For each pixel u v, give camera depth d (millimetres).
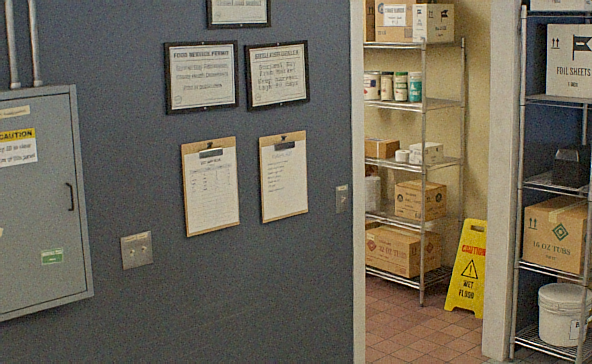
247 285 2843
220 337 2790
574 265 3809
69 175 2189
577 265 3794
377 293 5324
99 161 2356
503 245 4065
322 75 2949
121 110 2383
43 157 2126
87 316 2401
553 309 3959
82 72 2272
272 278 2923
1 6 2070
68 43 2227
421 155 4926
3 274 2090
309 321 3096
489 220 4110
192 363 2718
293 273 2996
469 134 5081
